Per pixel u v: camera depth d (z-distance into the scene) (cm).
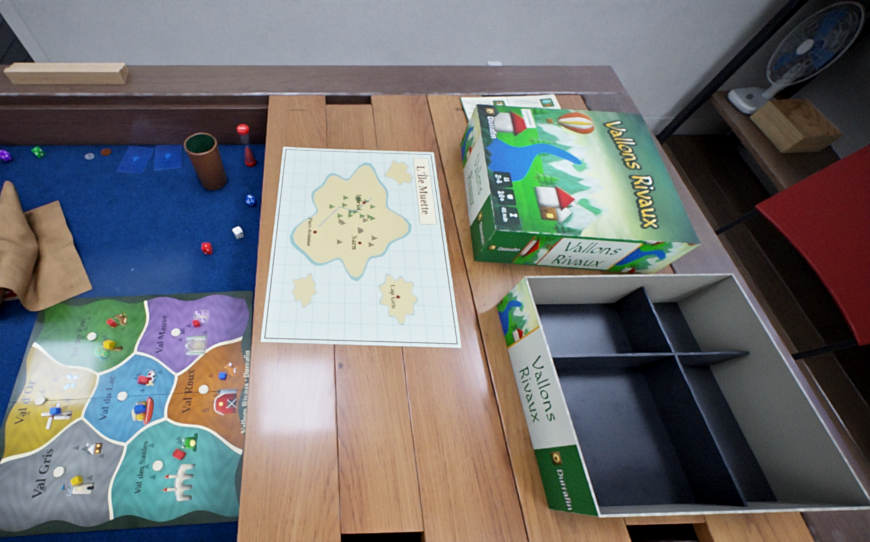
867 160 62.0
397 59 142.3
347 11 127.2
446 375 41.5
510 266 48.3
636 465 37.3
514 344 41.4
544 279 39.5
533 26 132.9
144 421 47.8
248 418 39.1
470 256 48.9
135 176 67.4
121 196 65.2
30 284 55.9
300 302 45.4
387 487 36.3
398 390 40.7
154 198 65.1
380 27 132.0
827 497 32.4
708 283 41.4
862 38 129.9
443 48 139.0
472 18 130.1
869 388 122.2
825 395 120.9
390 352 42.6
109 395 49.3
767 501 36.0
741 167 168.1
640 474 36.9
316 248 49.0
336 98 64.5
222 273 58.4
